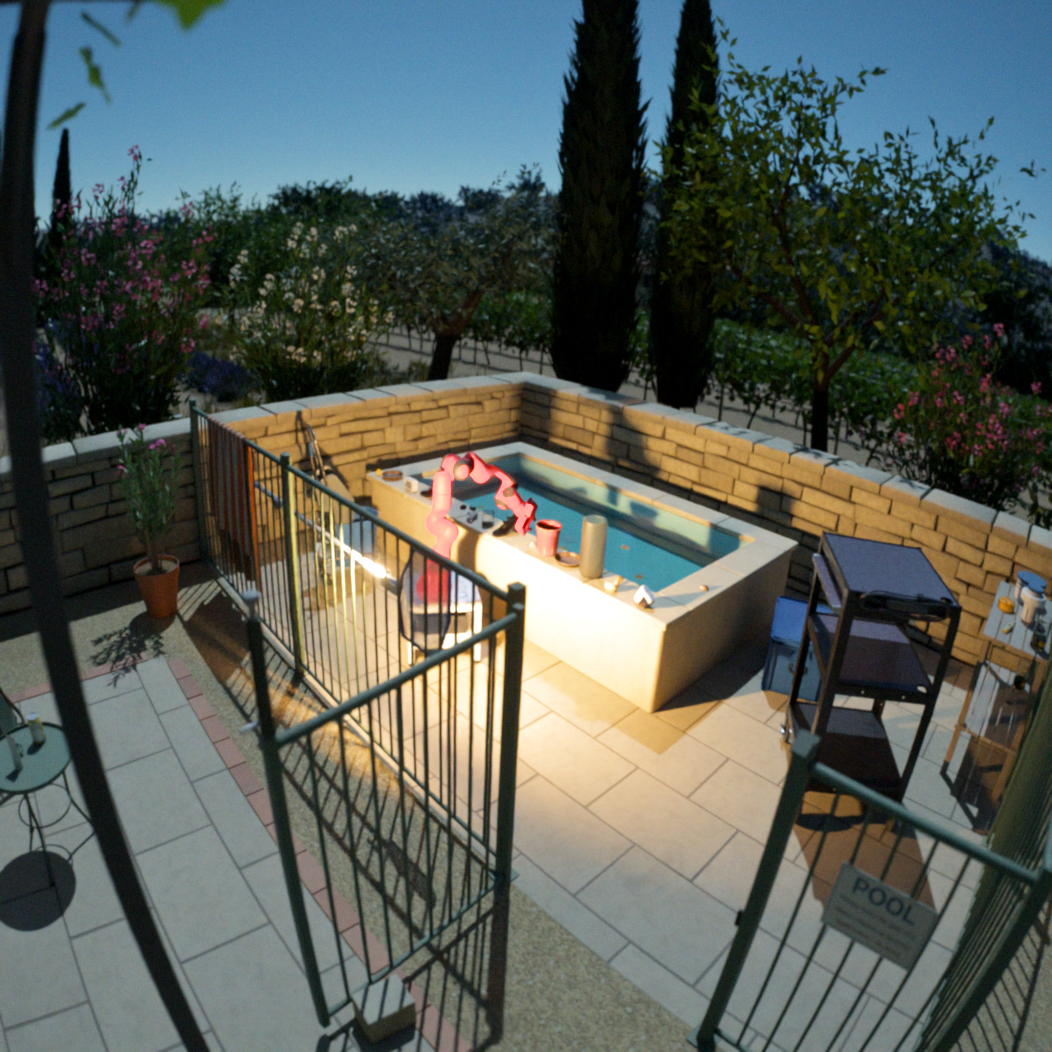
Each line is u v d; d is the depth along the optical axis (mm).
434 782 3063
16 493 795
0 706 2699
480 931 2312
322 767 3082
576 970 2165
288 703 3513
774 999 1994
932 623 4283
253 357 6858
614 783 3118
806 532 4997
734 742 3412
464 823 2720
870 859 2580
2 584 3840
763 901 1615
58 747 2231
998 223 5098
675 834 2807
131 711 3240
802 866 2589
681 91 9202
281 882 2412
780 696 3804
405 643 4182
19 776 2025
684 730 3512
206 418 4353
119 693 3362
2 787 1944
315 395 7993
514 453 6196
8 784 1969
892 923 1328
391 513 5270
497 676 3916
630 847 2740
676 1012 1984
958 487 5406
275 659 3889
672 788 3091
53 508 4043
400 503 5146
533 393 6985
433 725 3462
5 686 3197
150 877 2287
